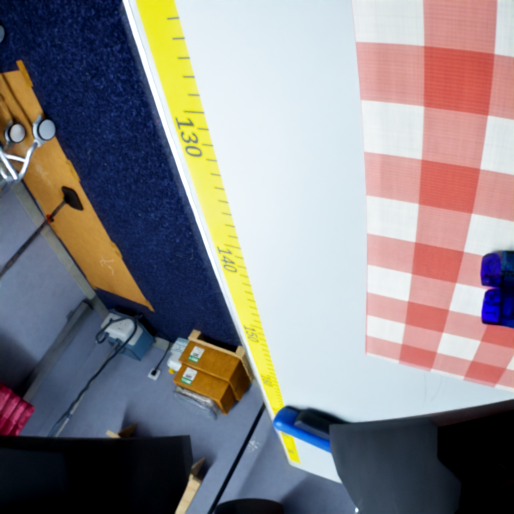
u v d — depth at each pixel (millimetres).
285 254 256
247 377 2897
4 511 64
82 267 2973
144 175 1775
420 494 72
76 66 1418
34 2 1228
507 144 138
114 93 1456
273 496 2451
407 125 154
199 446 2747
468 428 65
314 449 595
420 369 287
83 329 3244
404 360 287
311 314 297
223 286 324
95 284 3117
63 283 2941
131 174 1811
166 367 3201
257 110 182
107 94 1475
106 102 1512
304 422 435
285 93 169
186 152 223
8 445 66
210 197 245
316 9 134
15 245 2463
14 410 2412
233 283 310
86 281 3151
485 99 130
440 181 166
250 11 145
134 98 1437
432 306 230
